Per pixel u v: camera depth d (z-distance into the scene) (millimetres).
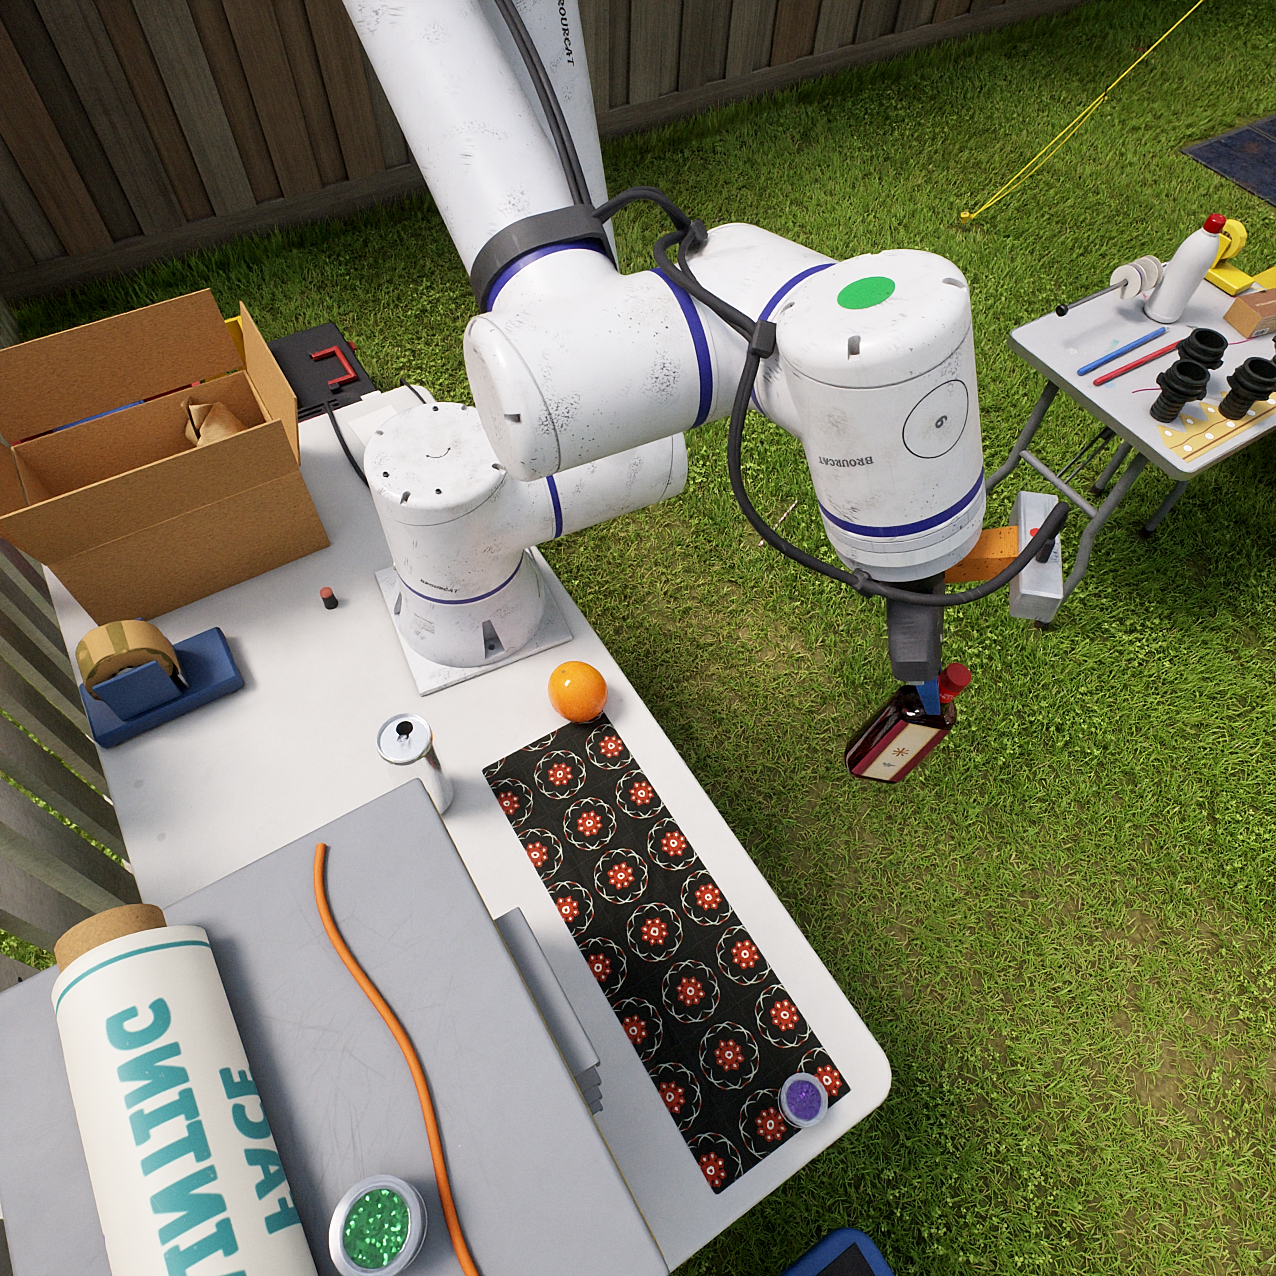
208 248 2689
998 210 3061
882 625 2066
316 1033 516
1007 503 2266
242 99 2464
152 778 1022
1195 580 2182
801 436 503
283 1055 509
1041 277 2869
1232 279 1809
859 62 3538
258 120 2524
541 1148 488
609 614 2052
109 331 1092
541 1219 470
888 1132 1479
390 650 1133
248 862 971
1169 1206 1436
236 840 985
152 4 2196
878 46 3532
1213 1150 1474
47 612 1467
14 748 1037
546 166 540
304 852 576
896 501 487
